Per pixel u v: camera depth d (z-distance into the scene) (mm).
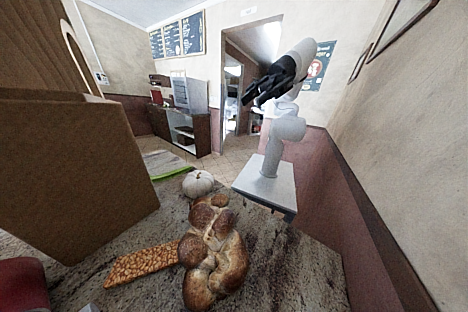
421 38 295
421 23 319
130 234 254
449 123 164
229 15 1480
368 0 891
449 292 111
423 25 307
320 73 1188
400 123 253
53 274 189
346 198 341
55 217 167
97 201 202
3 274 140
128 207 249
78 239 196
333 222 360
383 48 490
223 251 207
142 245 238
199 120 2123
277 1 1181
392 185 214
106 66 2197
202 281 175
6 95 219
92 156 180
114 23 2112
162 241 249
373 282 179
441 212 137
